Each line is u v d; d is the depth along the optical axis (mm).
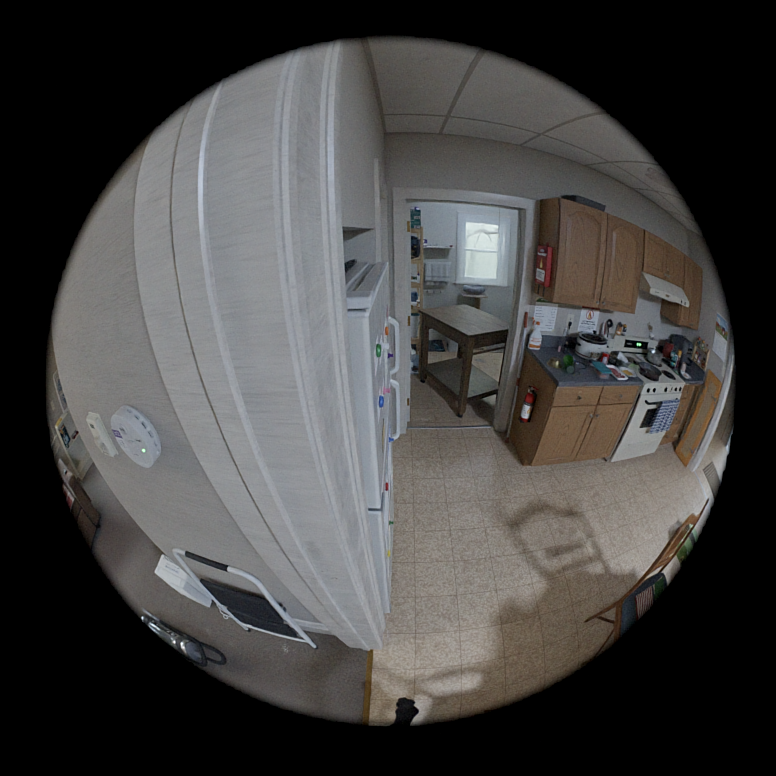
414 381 3619
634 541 1357
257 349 236
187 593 1032
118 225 232
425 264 4152
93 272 262
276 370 246
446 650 1037
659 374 1706
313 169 237
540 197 1666
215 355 226
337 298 356
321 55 144
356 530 524
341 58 182
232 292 210
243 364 244
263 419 274
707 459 1676
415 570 1540
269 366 244
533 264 1920
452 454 2470
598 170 1412
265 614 837
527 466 2269
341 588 497
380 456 702
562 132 972
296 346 241
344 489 428
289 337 231
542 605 1184
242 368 246
